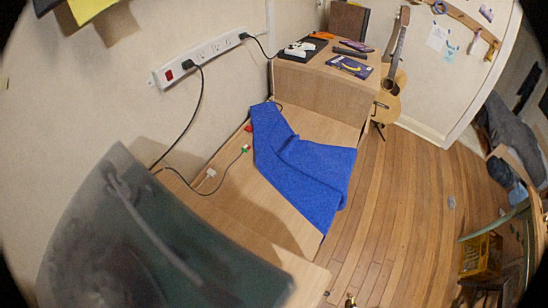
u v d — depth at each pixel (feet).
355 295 2.155
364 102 1.848
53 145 0.459
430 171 3.541
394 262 2.400
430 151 3.949
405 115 4.313
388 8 2.527
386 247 2.617
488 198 2.603
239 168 1.867
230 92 1.961
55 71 0.339
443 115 3.427
